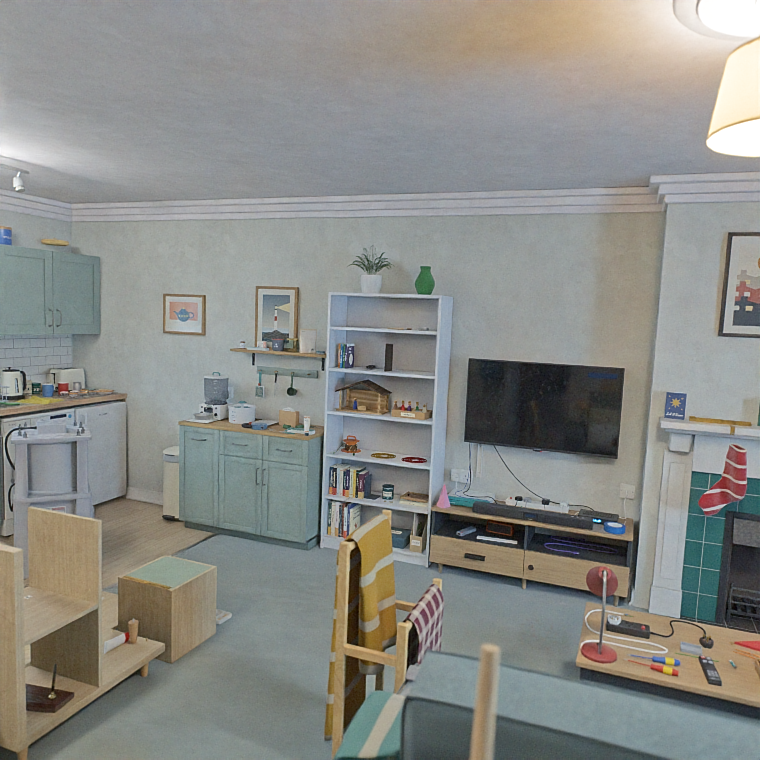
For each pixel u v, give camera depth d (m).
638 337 3.959
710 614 3.655
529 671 1.290
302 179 4.009
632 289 3.949
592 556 3.855
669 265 3.591
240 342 4.857
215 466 4.632
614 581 2.445
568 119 2.609
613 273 3.980
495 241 4.225
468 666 1.311
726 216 3.471
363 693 2.526
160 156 3.552
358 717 1.581
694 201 3.504
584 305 4.058
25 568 3.846
